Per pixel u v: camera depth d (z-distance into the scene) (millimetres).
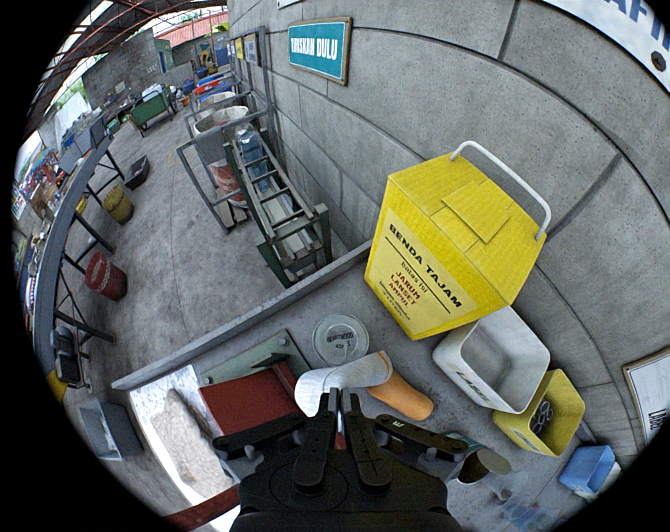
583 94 100
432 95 271
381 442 74
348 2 260
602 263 141
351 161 569
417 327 294
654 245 62
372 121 419
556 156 165
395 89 321
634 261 93
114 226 1085
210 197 1491
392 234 240
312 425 74
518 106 177
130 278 880
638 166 70
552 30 83
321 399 110
